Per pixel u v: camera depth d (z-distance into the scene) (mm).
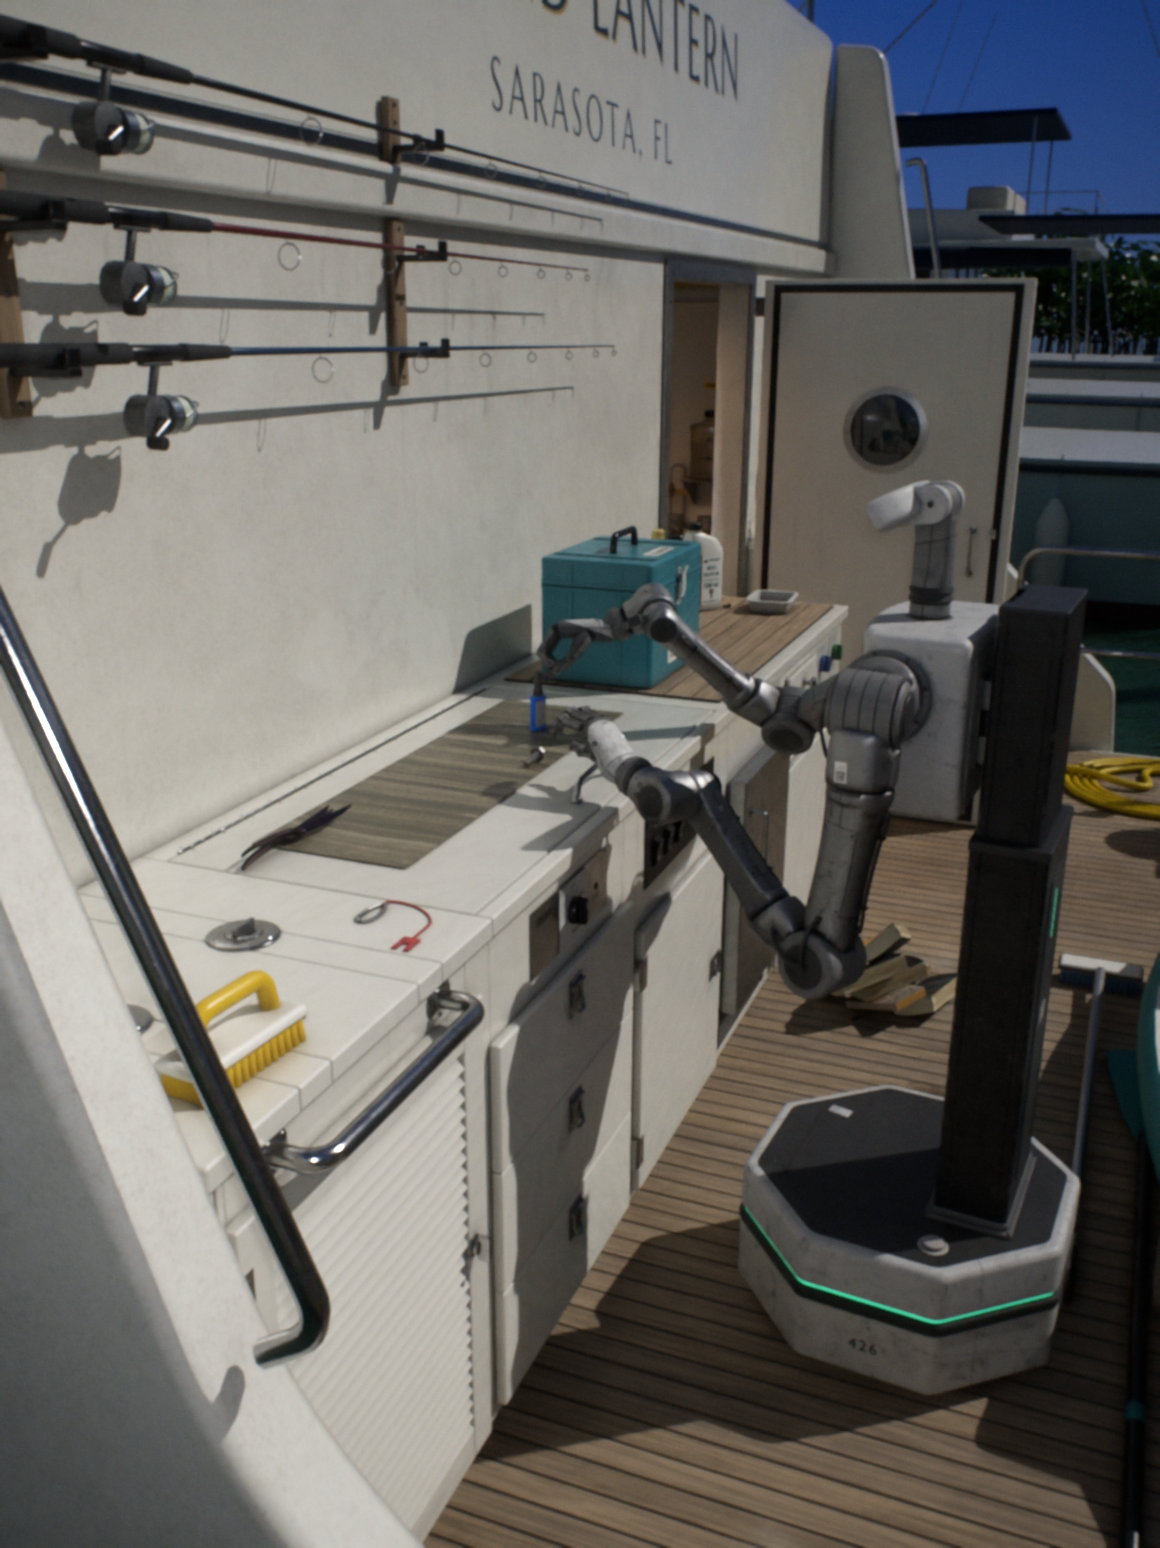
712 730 2648
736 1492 2035
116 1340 1079
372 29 2296
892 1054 3254
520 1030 1914
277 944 1712
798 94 4803
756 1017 3423
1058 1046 3290
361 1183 1545
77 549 1799
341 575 2403
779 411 4529
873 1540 1955
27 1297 1106
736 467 4663
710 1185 2756
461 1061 1755
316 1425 1144
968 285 4206
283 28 2073
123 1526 1148
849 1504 2015
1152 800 4980
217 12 1930
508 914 1837
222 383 2034
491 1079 1875
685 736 2586
